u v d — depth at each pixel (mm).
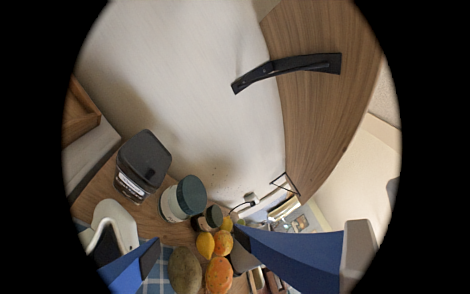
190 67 130
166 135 186
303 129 163
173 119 172
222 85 164
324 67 57
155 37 79
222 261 141
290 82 136
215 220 193
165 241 117
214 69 144
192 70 134
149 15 52
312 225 1662
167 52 102
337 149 84
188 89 151
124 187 76
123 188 77
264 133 254
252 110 208
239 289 158
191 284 67
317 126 117
